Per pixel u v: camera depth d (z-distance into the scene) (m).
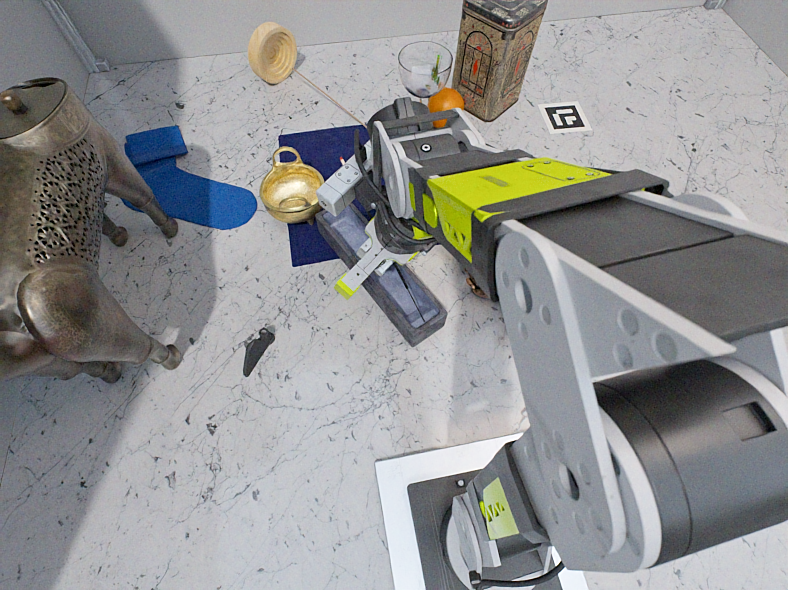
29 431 0.534
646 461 0.117
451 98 0.734
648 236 0.132
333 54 0.896
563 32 0.945
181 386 0.563
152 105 0.815
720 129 0.807
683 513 0.115
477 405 0.557
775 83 0.873
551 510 0.175
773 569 0.476
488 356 0.589
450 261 0.660
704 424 0.122
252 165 0.747
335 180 0.432
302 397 0.559
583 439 0.124
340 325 0.607
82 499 0.499
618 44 0.927
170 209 0.696
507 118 0.813
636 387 0.135
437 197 0.211
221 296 0.626
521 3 0.661
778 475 0.119
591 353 0.117
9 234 0.367
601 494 0.121
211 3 0.806
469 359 0.586
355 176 0.433
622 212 0.153
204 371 0.573
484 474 0.256
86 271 0.410
